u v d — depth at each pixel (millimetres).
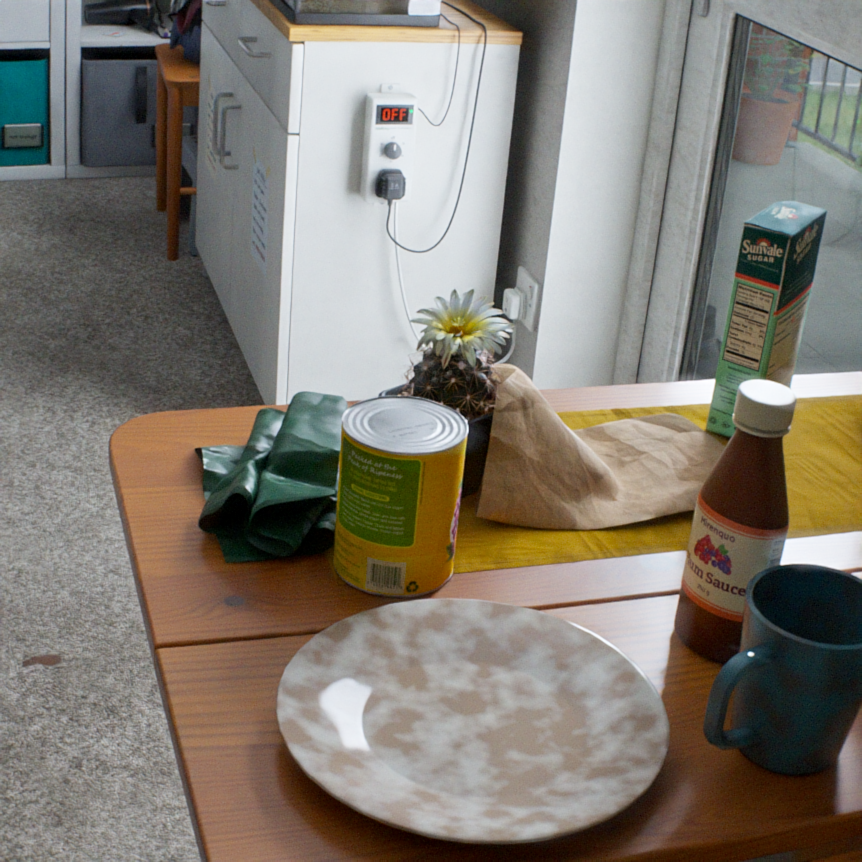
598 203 2359
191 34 3337
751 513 804
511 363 2575
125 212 3700
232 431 1069
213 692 789
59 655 2007
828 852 815
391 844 693
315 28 2208
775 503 802
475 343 951
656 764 732
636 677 801
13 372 2806
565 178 2321
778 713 739
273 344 2493
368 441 851
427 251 2408
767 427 786
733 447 806
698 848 709
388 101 2264
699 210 2246
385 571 879
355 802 689
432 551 881
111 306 3138
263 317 2566
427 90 2315
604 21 2211
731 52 2123
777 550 813
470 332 969
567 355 2480
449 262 2473
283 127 2329
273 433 1030
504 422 979
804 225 1058
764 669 734
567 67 2241
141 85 3808
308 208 2351
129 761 1821
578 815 696
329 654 802
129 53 4119
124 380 2814
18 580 2165
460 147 2379
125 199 3793
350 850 687
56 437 2582
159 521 946
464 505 997
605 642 828
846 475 1084
